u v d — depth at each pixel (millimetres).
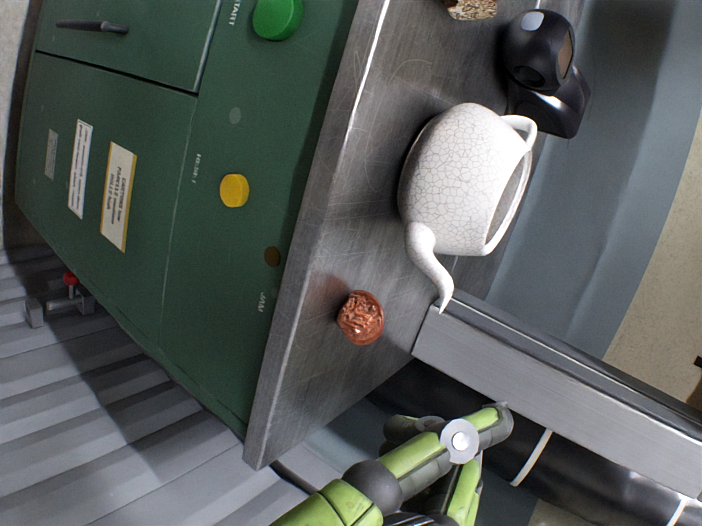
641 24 761
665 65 752
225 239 377
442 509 138
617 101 829
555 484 639
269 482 579
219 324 397
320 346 378
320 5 297
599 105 853
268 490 565
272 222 347
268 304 361
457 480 153
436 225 341
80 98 503
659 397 488
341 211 316
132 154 441
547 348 548
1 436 451
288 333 333
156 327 457
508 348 543
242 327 381
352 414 853
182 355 438
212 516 493
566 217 932
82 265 543
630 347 880
